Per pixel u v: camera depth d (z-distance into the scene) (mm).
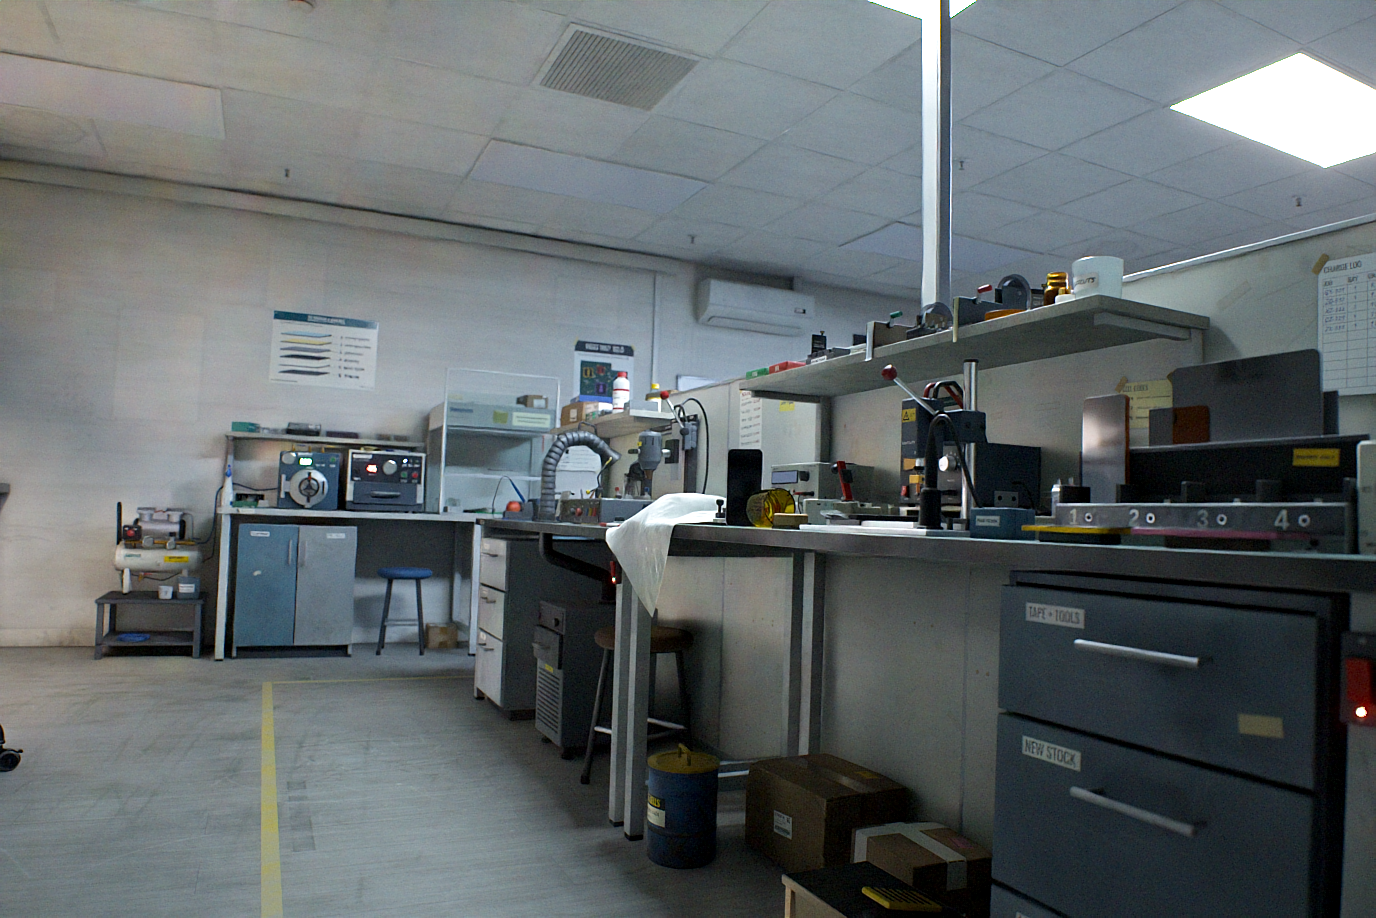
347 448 5360
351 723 3351
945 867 1748
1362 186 4395
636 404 3313
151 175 4887
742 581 2998
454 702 3805
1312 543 911
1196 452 1092
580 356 5996
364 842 2158
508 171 4732
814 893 1612
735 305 6279
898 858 1771
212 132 4279
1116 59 3343
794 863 2067
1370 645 742
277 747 2965
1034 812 1086
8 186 4651
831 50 3397
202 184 5025
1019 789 1111
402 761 2879
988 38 3252
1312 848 787
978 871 1776
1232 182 4465
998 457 1710
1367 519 871
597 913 1826
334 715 3466
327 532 4765
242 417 5121
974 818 1975
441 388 5607
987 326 1632
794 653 2595
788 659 2594
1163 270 1616
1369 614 759
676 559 3479
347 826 2261
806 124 4063
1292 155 4064
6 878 1803
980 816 1959
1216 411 1154
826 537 1500
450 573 5590
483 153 4487
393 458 4956
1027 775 1100
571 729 2979
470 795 2565
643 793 2268
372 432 5424
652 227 5618
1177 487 1113
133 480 4872
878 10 3107
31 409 4673
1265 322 1439
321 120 4152
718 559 3163
